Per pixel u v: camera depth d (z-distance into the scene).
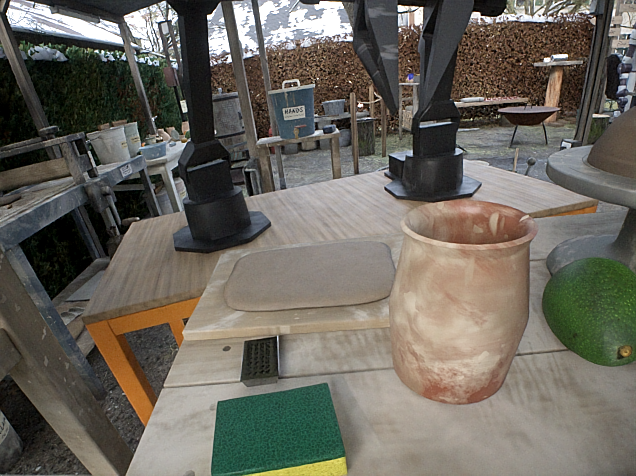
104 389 1.530
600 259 0.243
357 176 0.975
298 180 4.330
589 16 5.101
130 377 0.598
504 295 0.187
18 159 2.097
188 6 0.459
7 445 1.245
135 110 3.682
